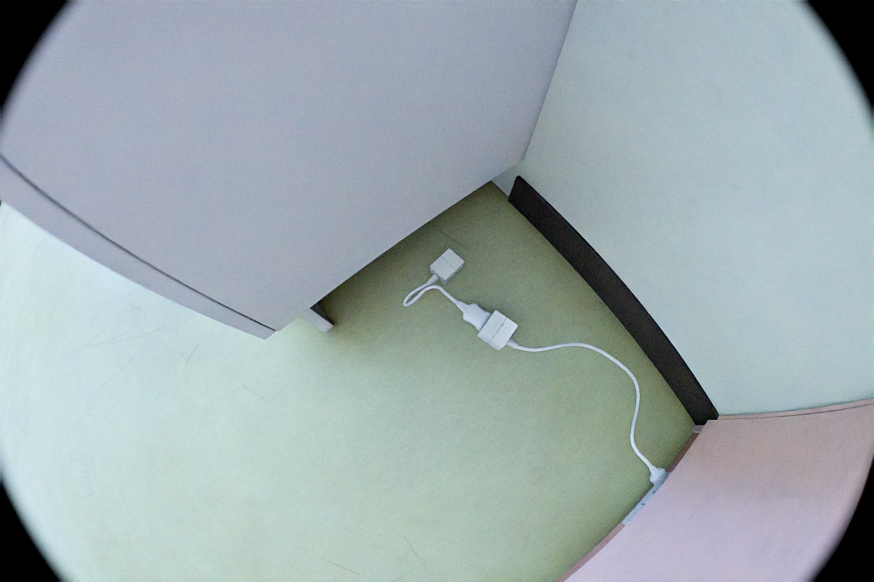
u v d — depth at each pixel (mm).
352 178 232
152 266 152
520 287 468
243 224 188
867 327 90
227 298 231
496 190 519
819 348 155
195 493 356
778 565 80
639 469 383
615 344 443
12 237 520
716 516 201
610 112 257
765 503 152
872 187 56
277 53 112
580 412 413
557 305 461
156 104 86
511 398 420
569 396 421
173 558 305
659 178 259
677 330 357
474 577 338
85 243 98
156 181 115
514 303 461
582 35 214
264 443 392
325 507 368
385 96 183
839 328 126
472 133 286
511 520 367
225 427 395
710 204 222
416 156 262
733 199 196
